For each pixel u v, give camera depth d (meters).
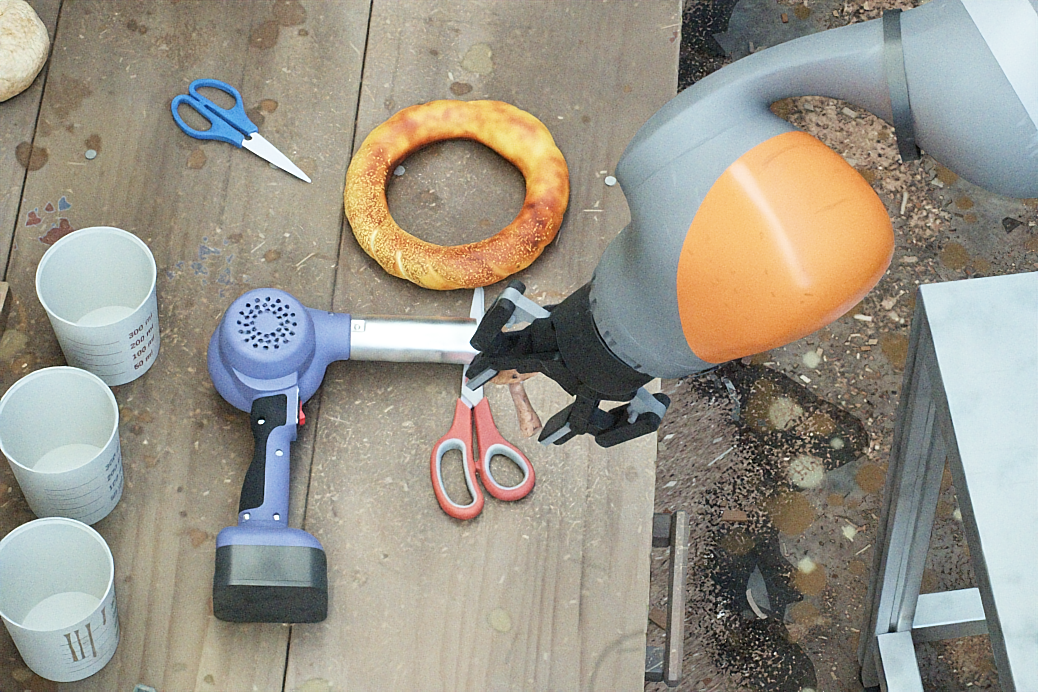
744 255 1.727
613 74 2.448
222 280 2.322
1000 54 1.716
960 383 2.476
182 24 2.461
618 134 2.414
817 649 3.116
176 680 2.131
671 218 1.752
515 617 2.169
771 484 3.224
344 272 2.331
